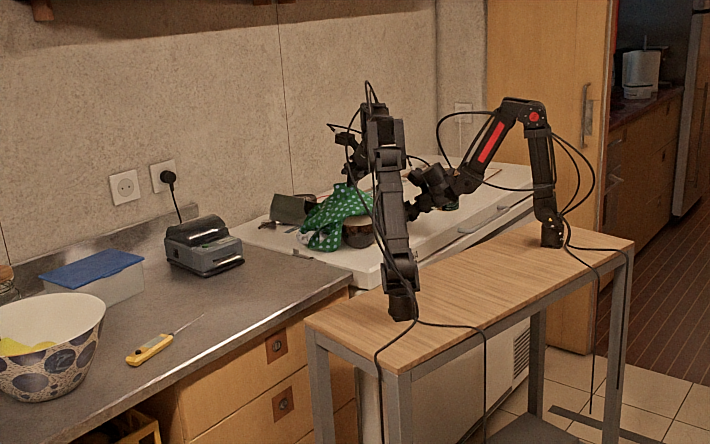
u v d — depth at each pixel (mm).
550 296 1590
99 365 1312
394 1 2653
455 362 2174
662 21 3991
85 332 1167
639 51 3900
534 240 1869
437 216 2080
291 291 1589
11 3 1528
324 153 2467
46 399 1195
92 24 1687
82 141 1716
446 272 1695
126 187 1828
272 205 1964
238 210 2177
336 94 2467
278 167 2290
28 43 1572
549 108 2647
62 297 1332
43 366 1133
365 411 1872
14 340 1291
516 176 2460
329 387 1549
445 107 2998
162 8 1838
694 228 4233
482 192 2294
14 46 1548
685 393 2573
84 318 1319
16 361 1108
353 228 1806
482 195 2261
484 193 2281
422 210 1909
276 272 1705
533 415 2092
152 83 1850
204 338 1391
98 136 1749
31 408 1182
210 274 1694
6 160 1575
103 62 1727
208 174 2056
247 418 1492
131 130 1822
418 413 2033
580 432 2389
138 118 1833
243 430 1488
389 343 1356
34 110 1608
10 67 1549
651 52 3810
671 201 4256
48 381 1161
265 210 2274
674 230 4221
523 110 1692
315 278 1653
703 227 4240
